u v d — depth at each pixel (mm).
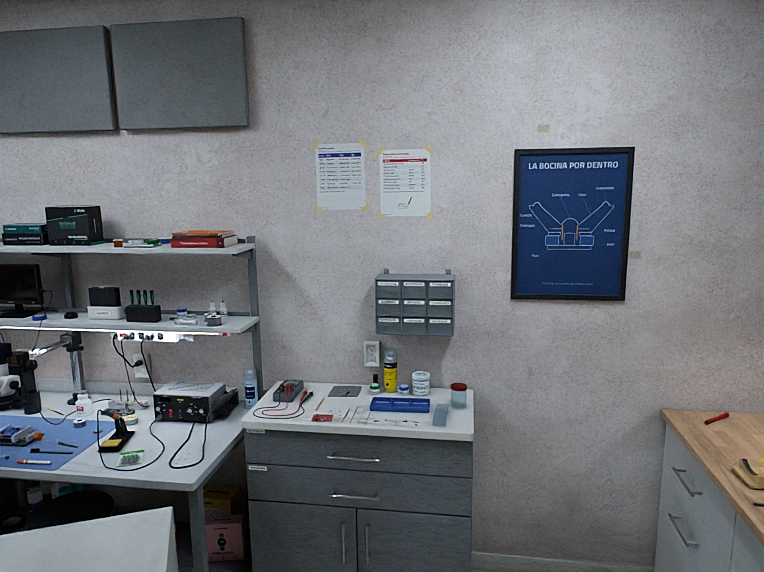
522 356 2475
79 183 2657
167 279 2675
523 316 2442
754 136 2177
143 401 2617
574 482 2541
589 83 2235
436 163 2383
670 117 2211
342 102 2399
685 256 2295
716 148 2206
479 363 2511
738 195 2224
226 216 2572
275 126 2462
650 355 2388
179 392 2461
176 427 2406
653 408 2426
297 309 2600
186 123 2476
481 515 2641
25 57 2538
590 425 2483
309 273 2559
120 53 2466
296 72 2406
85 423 2433
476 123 2329
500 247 2405
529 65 2257
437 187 2401
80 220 2477
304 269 2560
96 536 1733
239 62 2392
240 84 2408
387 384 2485
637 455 2474
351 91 2385
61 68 2521
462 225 2413
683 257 2297
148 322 2473
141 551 1659
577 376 2453
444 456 2140
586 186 2298
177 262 2651
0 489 2799
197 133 2523
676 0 2136
